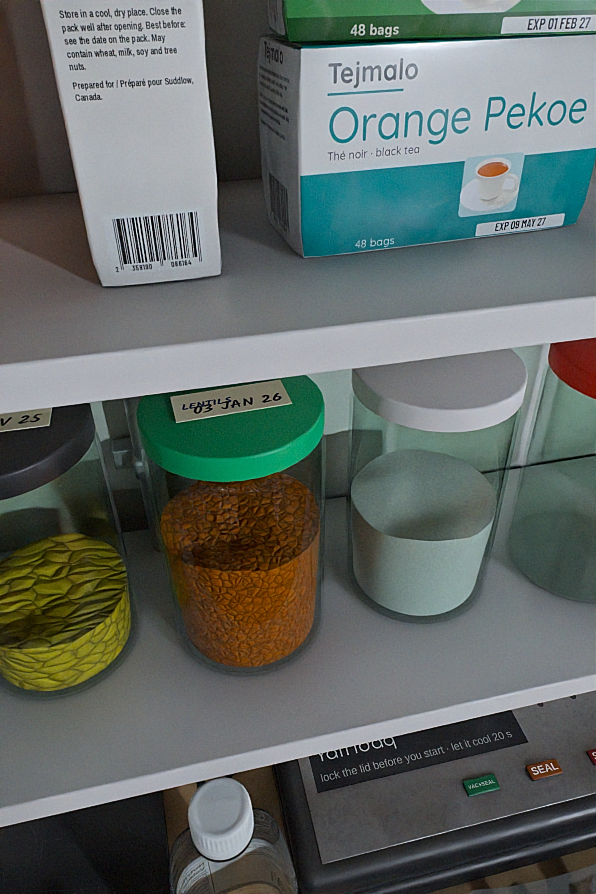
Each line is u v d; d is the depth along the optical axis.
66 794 0.354
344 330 0.230
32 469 0.309
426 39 0.249
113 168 0.233
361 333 0.233
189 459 0.312
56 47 0.210
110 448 0.477
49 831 0.613
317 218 0.271
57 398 0.221
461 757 0.601
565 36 0.259
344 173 0.263
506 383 0.360
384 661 0.418
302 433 0.325
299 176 0.260
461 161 0.274
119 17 0.209
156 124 0.228
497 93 0.263
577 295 0.247
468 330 0.242
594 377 0.366
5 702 0.399
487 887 0.586
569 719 0.629
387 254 0.284
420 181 0.274
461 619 0.444
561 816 0.561
